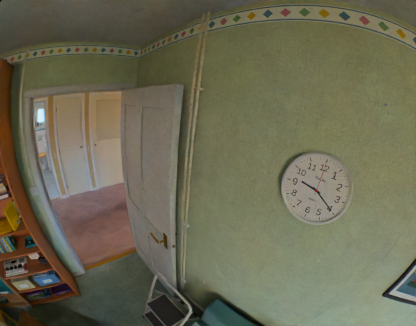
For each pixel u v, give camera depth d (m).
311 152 0.439
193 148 0.861
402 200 0.241
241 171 0.678
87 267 1.415
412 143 0.202
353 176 0.374
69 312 0.742
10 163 0.522
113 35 0.788
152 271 1.617
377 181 0.313
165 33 0.858
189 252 1.124
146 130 0.950
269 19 0.427
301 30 0.368
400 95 0.203
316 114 0.429
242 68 0.571
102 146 2.915
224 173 0.745
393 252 0.243
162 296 1.044
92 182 2.956
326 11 0.272
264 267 0.669
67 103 2.093
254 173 0.636
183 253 1.125
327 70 0.362
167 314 0.888
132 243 2.026
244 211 0.703
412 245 0.177
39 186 0.847
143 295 1.328
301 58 0.408
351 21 0.228
